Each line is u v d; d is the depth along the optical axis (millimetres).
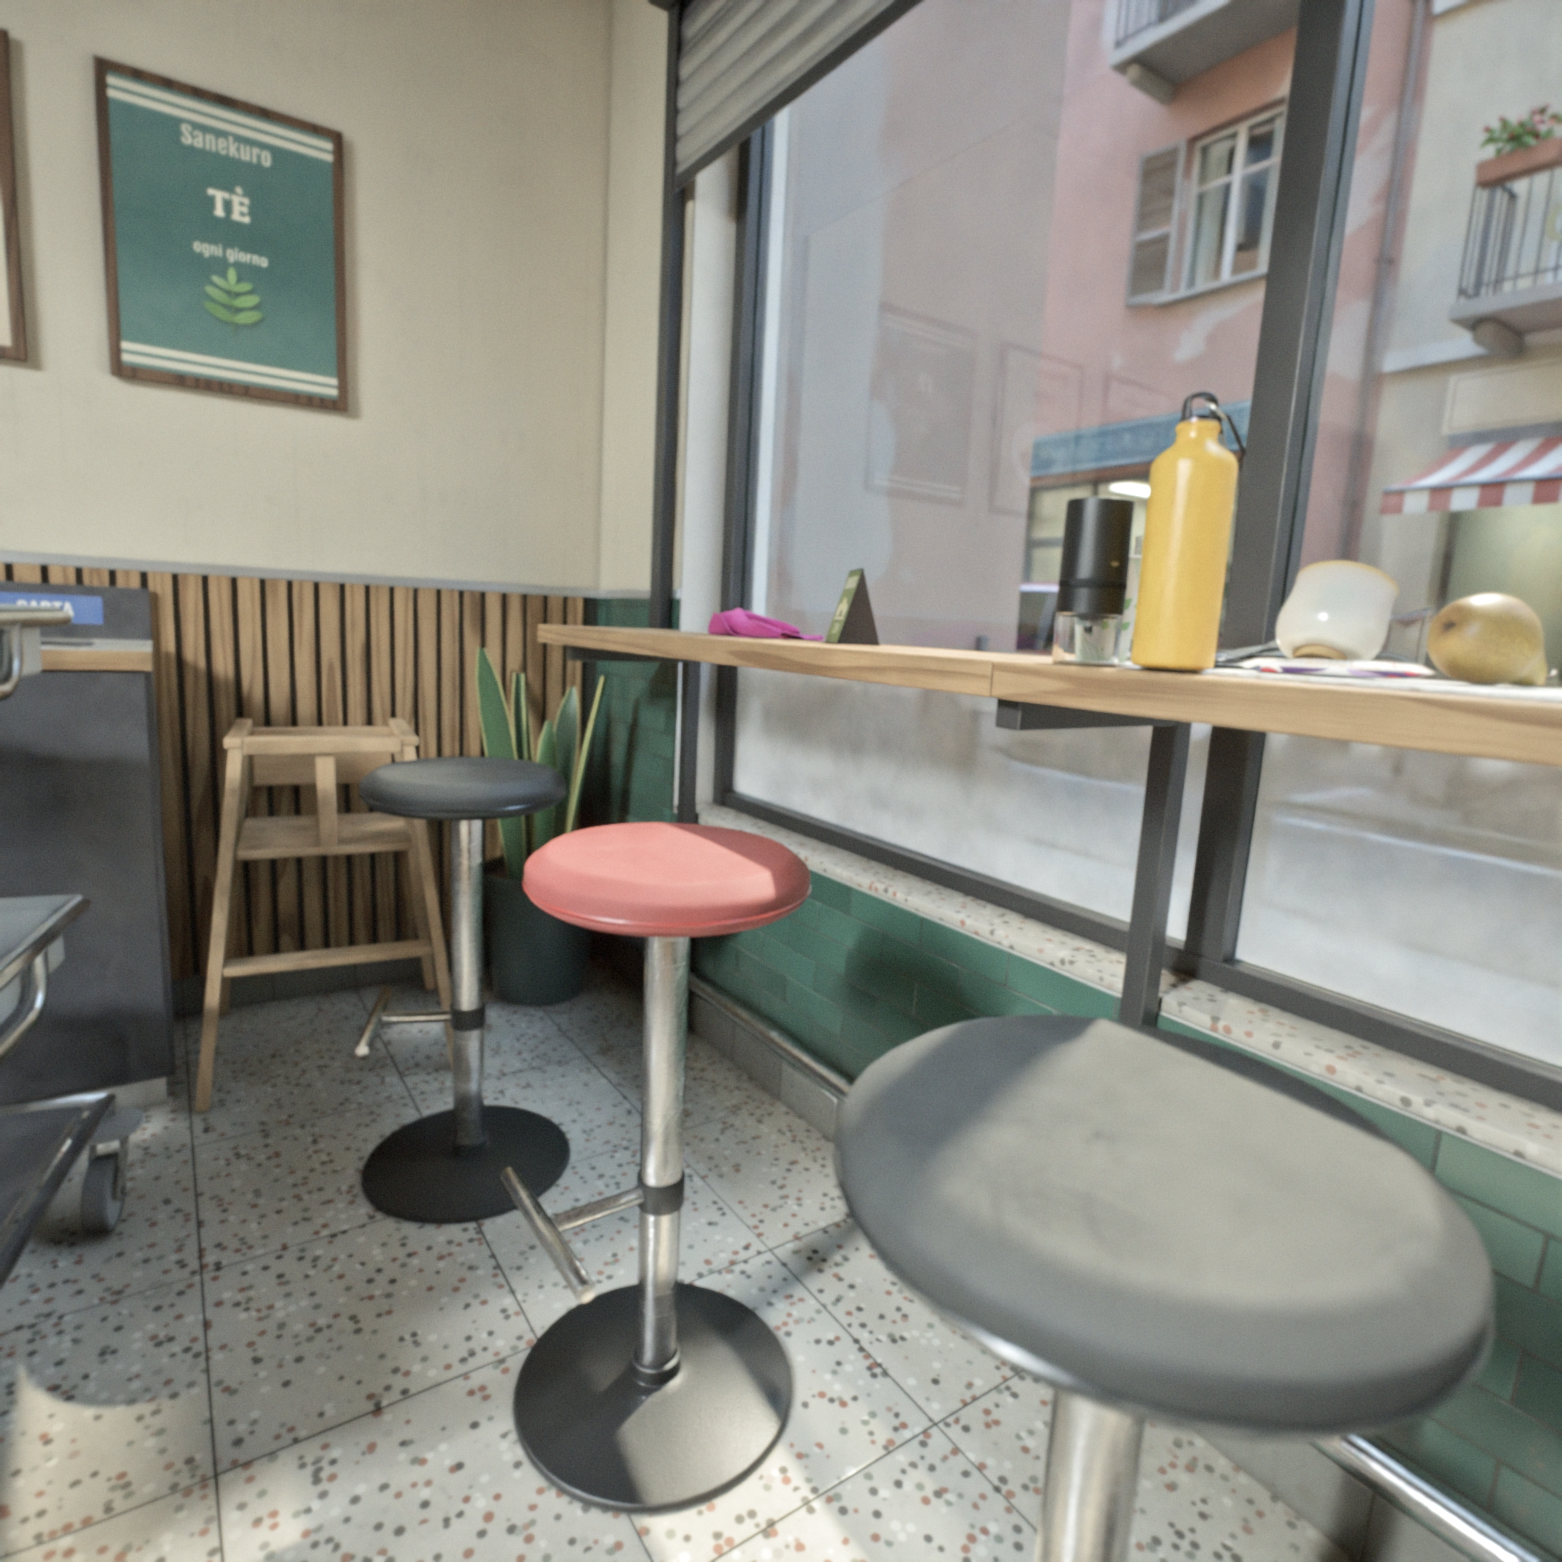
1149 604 839
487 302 2411
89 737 1664
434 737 2506
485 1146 1724
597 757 2771
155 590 2098
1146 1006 1210
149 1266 1415
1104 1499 550
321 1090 1957
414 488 2383
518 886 2337
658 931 968
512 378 2478
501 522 2522
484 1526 1039
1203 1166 488
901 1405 1233
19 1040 1153
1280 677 771
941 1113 534
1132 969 1217
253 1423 1154
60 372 1948
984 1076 580
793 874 1076
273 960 1912
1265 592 1205
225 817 1840
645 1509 1061
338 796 2390
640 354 2418
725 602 2340
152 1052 1799
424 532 2414
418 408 2357
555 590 2633
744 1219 1607
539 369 2514
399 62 2211
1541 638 734
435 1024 2301
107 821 1699
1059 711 1015
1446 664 761
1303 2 1131
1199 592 816
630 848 1106
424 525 2411
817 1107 1898
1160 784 1170
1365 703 670
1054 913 1519
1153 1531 1074
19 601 1949
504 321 2442
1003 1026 659
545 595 2630
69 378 1958
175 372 2039
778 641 1426
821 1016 1874
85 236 1936
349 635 2345
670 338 2212
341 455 2275
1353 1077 1038
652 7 2279
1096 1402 393
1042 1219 441
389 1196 1594
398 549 2384
